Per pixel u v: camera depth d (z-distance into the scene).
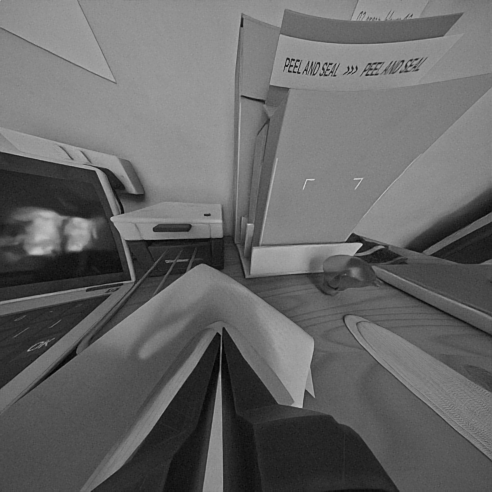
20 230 0.197
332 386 0.147
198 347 0.091
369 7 0.302
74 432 0.086
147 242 0.222
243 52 0.209
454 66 0.379
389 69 0.214
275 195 0.191
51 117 0.297
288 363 0.149
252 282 0.264
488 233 0.565
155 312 0.116
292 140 0.157
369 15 0.306
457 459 0.137
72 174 0.191
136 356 0.103
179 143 0.328
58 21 0.258
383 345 0.184
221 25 0.270
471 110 0.437
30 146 0.287
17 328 0.186
